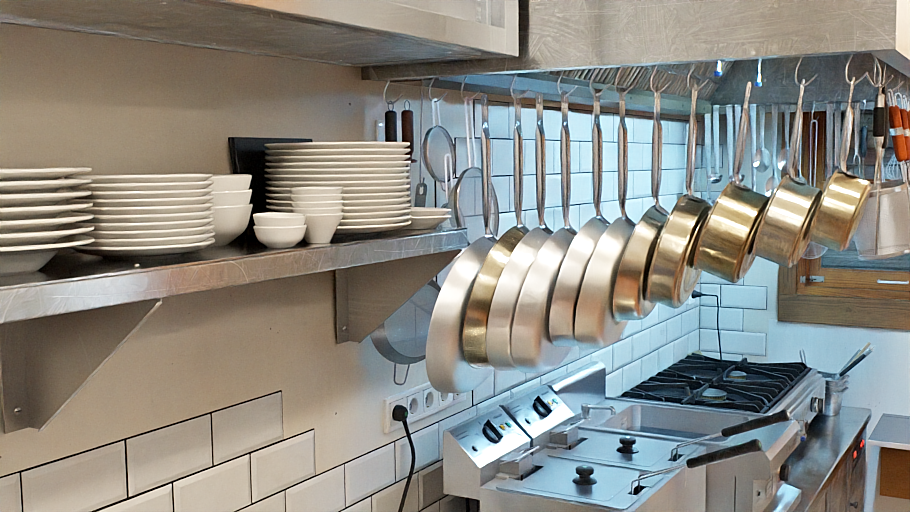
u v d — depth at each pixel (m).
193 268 1.386
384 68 2.190
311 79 2.072
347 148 1.752
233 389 1.905
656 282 1.876
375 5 1.564
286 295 2.030
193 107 1.786
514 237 2.065
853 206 1.721
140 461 1.701
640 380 3.882
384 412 2.353
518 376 2.952
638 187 3.776
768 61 4.017
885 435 3.852
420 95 2.438
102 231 1.377
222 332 1.873
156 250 1.393
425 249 1.913
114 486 1.654
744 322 4.445
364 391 2.283
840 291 4.224
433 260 2.076
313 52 1.919
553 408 2.767
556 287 1.931
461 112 2.614
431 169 2.148
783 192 1.785
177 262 1.387
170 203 1.401
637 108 3.581
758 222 1.807
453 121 2.580
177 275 1.361
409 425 2.455
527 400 2.715
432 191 2.505
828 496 3.359
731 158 4.091
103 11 1.371
